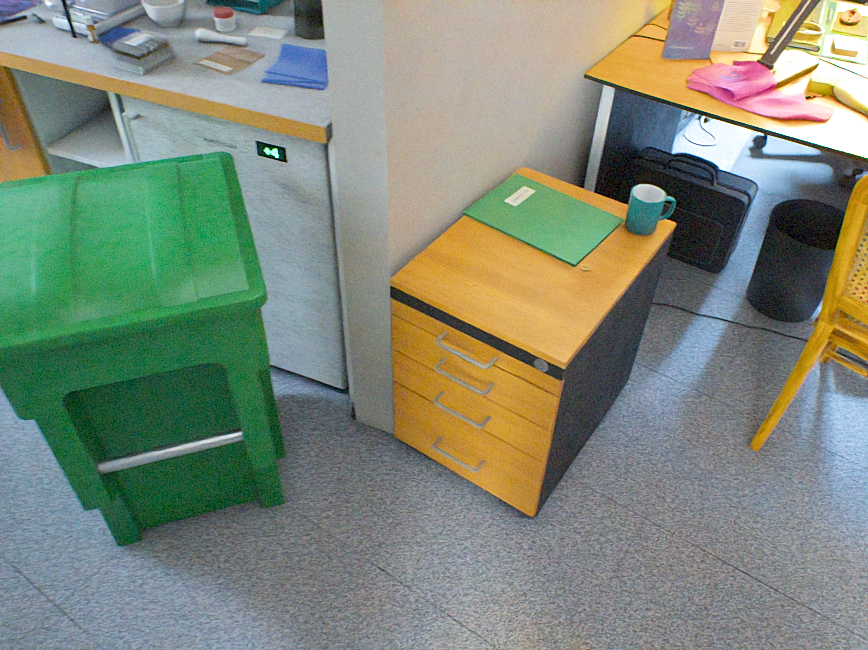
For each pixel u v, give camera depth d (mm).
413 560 1765
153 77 1617
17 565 1734
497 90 1712
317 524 1830
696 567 1767
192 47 1736
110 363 1303
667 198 1702
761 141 3190
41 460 1952
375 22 1266
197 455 1693
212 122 1639
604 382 1851
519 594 1708
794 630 1659
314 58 1650
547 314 1524
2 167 2027
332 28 1306
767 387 2199
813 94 1982
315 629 1638
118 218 1362
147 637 1617
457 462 1781
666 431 2068
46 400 1313
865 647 1634
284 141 1592
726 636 1646
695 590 1724
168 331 1297
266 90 1583
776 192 2980
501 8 1572
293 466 1955
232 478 1789
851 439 2061
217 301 1281
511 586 1722
